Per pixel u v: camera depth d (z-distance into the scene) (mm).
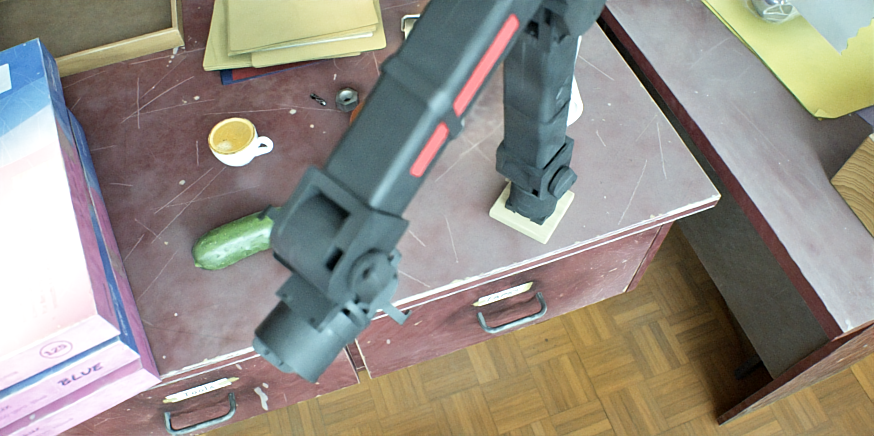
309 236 395
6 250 588
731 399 1391
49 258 582
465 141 859
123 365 629
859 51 906
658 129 861
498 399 1416
